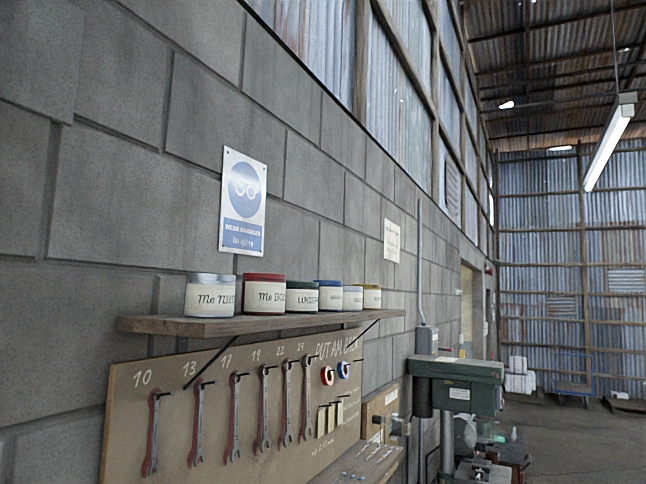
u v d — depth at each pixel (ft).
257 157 3.748
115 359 2.426
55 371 2.119
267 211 3.876
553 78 21.520
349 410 5.387
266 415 3.594
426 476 9.269
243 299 3.068
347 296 4.473
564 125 28.042
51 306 2.107
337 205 5.313
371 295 4.995
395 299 7.532
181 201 2.916
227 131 3.381
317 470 4.553
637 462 16.547
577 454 17.188
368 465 4.806
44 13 2.094
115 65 2.466
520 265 30.370
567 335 28.781
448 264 12.614
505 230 31.087
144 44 2.659
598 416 23.117
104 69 2.400
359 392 5.713
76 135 2.242
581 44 20.065
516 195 31.060
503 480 7.029
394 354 7.407
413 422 8.504
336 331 5.079
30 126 2.037
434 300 10.633
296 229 4.360
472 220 20.423
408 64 9.098
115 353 2.426
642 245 27.612
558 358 28.826
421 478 8.732
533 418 22.259
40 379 2.053
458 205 16.379
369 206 6.388
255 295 3.008
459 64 17.539
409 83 9.815
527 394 27.208
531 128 28.793
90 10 2.332
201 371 2.774
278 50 4.113
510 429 20.211
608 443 18.686
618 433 20.190
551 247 29.857
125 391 2.418
